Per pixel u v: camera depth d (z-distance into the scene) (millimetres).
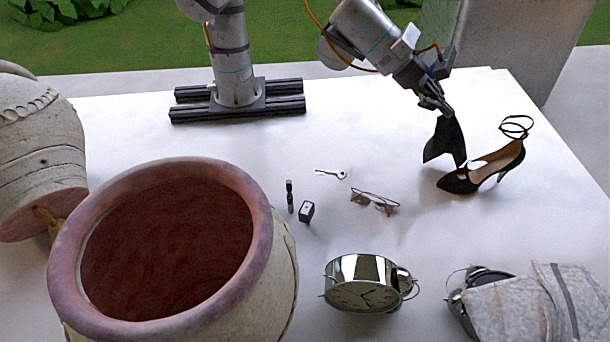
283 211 1023
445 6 2310
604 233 947
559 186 1051
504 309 741
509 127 1220
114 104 1369
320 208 1026
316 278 890
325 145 1191
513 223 975
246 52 1173
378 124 1250
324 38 932
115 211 682
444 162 1126
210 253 852
